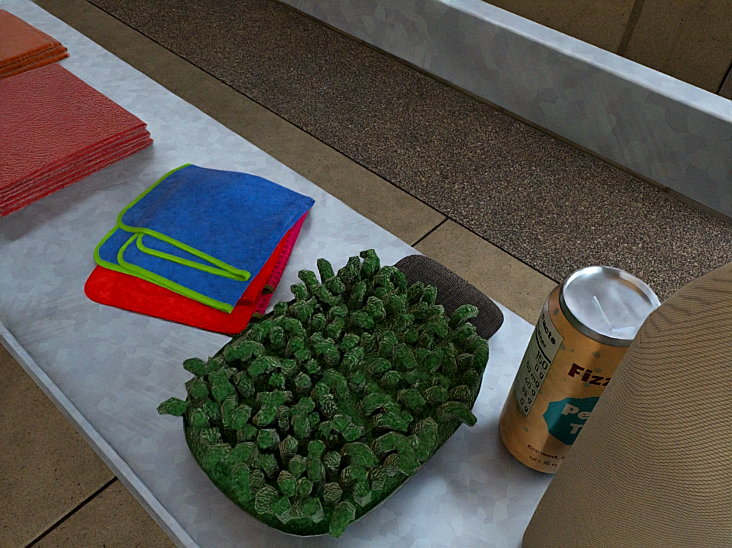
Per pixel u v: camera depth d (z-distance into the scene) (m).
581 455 0.267
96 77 0.778
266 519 0.395
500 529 0.419
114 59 0.810
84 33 1.496
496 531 0.418
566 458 0.305
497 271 1.023
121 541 0.704
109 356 0.497
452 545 0.410
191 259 0.548
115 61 0.807
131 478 0.409
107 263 0.557
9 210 0.599
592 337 0.340
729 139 0.312
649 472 0.207
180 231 0.569
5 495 0.732
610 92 0.341
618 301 0.355
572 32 1.147
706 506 0.187
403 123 1.303
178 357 0.500
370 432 0.420
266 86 1.375
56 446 0.777
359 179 1.169
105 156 0.650
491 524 0.421
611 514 0.235
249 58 1.455
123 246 0.565
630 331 0.342
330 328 0.455
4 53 0.764
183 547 0.391
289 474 0.385
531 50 0.360
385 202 1.128
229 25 1.561
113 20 1.548
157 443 0.449
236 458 0.390
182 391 0.479
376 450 0.403
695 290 0.218
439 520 0.421
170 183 0.626
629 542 0.228
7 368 0.850
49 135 0.640
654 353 0.215
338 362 0.448
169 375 0.488
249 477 0.383
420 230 1.081
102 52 0.821
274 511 0.372
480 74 0.393
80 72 0.784
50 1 1.601
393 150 1.237
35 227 0.592
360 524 0.416
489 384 0.497
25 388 0.831
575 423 0.387
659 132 0.334
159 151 0.682
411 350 0.448
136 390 0.477
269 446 0.405
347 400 0.432
